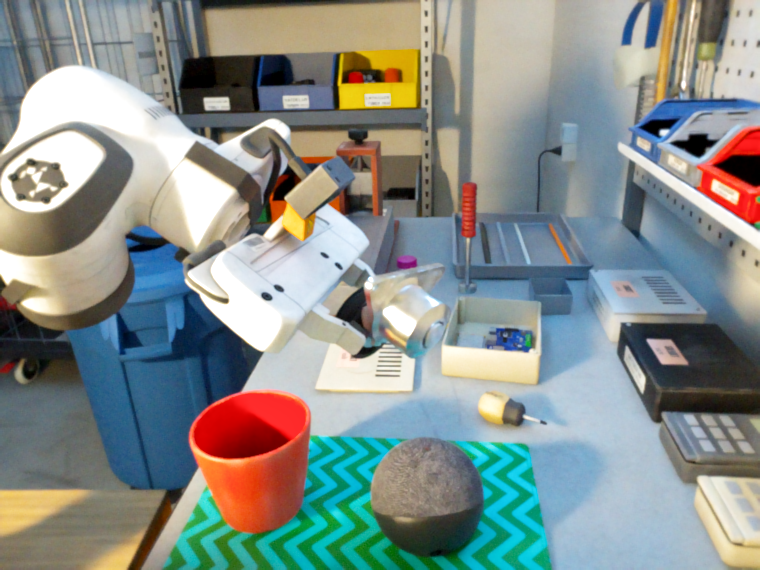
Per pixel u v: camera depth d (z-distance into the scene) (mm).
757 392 643
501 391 740
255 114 2269
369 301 433
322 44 2573
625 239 1244
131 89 470
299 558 510
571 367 786
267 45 2598
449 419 691
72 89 449
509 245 1222
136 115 452
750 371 674
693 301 847
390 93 2207
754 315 842
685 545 513
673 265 1142
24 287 434
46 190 397
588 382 752
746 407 650
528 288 1028
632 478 591
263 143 478
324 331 438
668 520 540
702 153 706
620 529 532
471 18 2472
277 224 463
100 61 2700
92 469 1978
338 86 2344
